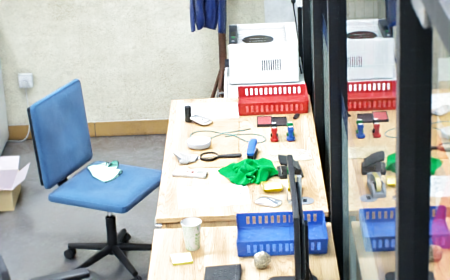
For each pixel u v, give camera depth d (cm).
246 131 597.2
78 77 786.6
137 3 768.8
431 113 234.8
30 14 771.7
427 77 238.2
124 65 783.5
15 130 799.0
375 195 352.3
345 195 470.0
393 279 313.2
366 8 356.6
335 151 494.5
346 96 445.8
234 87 688.9
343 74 455.9
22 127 798.2
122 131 798.8
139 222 680.7
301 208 430.0
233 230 498.9
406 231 267.9
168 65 783.3
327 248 476.1
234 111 622.7
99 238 664.6
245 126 603.3
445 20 192.8
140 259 640.0
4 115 785.4
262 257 465.4
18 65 783.9
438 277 233.7
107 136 800.4
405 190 264.4
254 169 547.0
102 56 781.4
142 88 789.0
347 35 429.9
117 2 768.6
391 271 317.3
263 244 474.9
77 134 627.7
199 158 567.9
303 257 423.1
